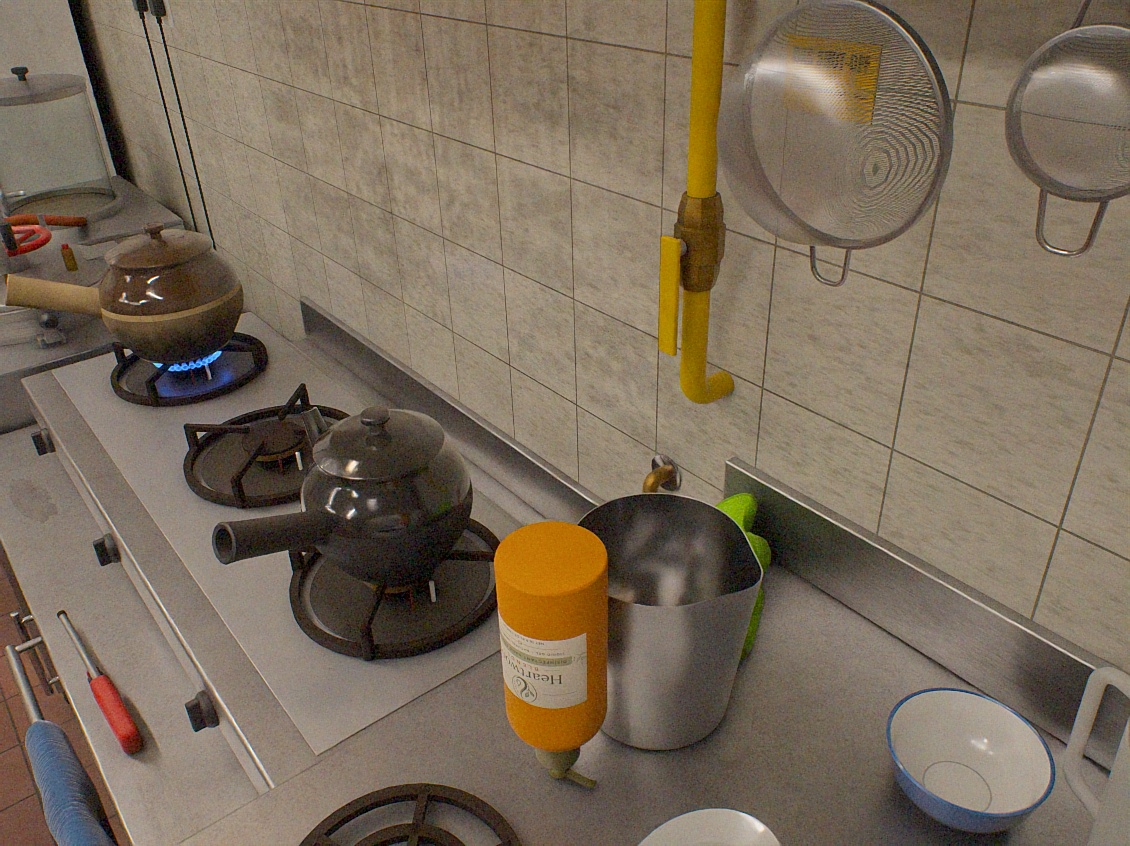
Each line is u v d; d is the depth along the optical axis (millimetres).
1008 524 762
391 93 1326
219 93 1884
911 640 867
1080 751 679
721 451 1019
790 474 946
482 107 1157
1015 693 793
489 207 1224
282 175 1765
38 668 1409
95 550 1222
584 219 1071
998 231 683
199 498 1260
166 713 1065
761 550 923
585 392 1194
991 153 667
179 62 2014
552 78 1029
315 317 1837
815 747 777
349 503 947
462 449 1506
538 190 1123
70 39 2417
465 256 1318
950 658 837
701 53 768
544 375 1259
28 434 1619
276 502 1235
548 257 1155
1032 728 716
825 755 769
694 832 702
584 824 722
